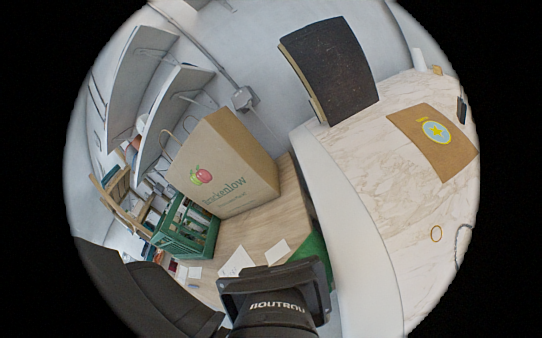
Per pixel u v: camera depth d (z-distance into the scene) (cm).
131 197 84.0
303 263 9.8
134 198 84.8
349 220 13.2
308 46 15.9
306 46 15.9
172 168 30.9
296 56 17.7
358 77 18.8
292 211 32.5
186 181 34.6
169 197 80.3
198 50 26.5
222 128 28.3
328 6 13.3
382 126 17.3
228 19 19.4
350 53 15.2
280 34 26.1
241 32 24.6
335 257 11.3
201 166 30.8
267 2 14.9
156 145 38.4
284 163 50.4
